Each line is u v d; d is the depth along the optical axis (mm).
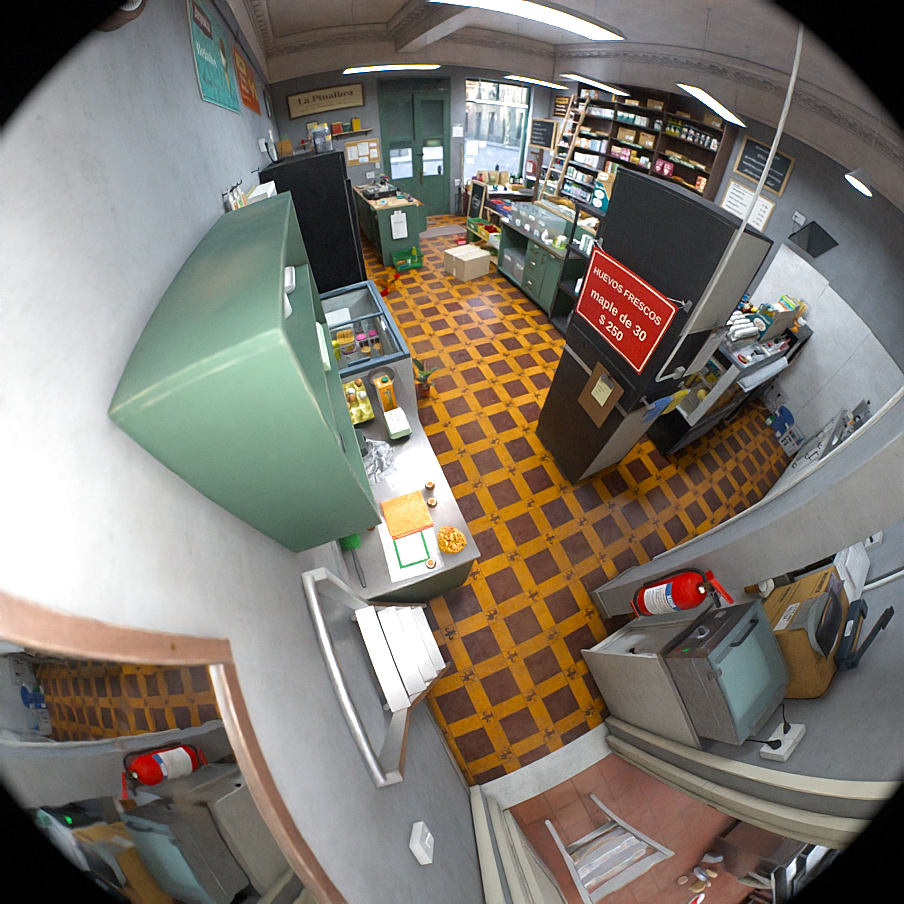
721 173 2074
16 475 90
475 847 651
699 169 2354
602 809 947
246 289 338
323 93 2649
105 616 153
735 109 1224
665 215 819
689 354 1240
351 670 752
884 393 1139
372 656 894
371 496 834
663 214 824
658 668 939
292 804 226
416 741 937
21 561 78
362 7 1126
